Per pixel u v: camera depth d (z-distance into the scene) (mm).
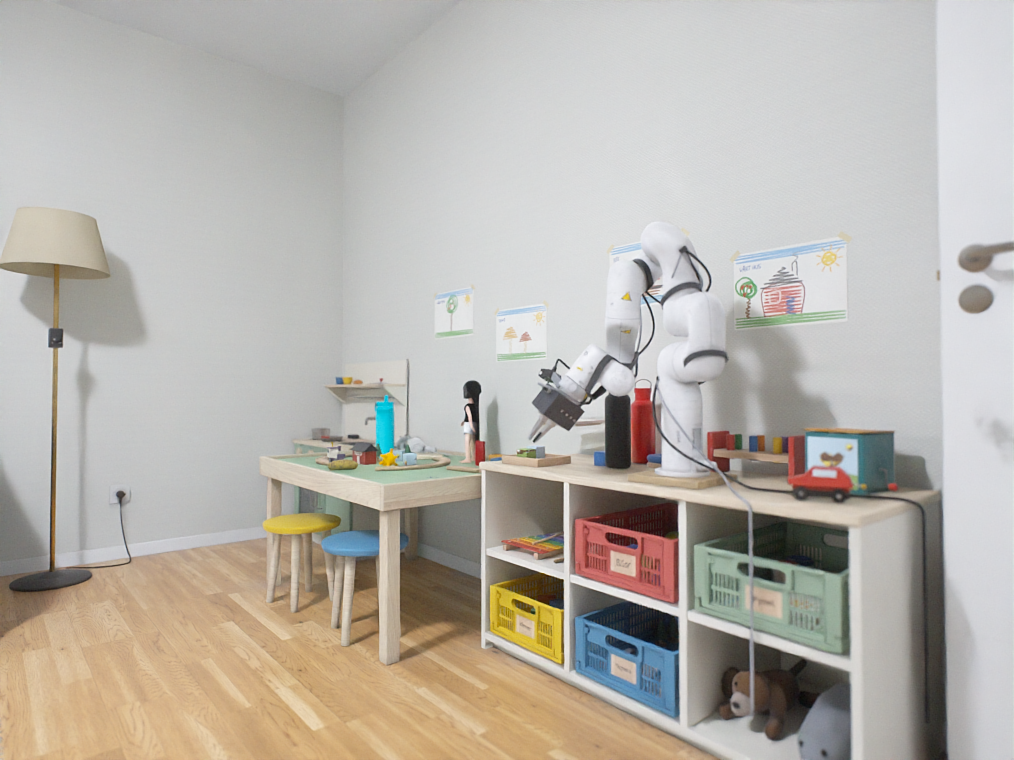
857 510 1138
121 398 2940
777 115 1669
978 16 1159
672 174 1920
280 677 1708
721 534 1453
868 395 1488
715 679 1427
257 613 2200
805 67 1613
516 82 2490
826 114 1572
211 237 3205
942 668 1367
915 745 1247
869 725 1106
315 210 3562
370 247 3407
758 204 1706
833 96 1559
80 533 2830
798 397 1615
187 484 3114
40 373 2747
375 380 3302
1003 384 1124
